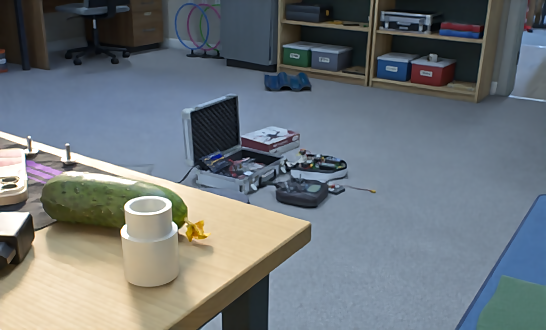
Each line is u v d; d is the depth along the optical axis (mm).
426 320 1743
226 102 2805
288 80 4464
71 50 5279
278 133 3150
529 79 4881
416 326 1715
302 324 1713
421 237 2232
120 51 5379
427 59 4380
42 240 541
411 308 1799
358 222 2341
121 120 3573
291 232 565
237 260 514
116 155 3002
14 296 456
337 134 3398
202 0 5367
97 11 4949
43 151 758
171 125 3498
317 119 3675
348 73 4620
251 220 587
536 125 3645
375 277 1960
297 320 1731
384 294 1867
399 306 1807
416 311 1784
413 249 2144
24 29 4730
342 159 3012
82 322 427
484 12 4225
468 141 3325
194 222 581
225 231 564
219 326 1697
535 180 2795
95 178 554
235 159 2896
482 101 4173
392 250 2134
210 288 472
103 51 5181
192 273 492
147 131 3382
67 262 505
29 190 642
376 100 4142
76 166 711
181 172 2802
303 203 2446
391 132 3454
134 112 3741
